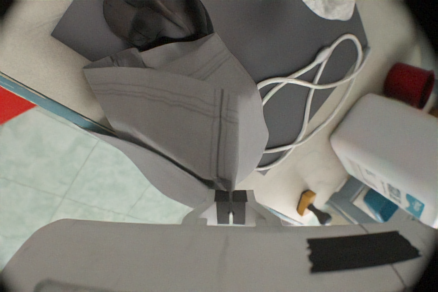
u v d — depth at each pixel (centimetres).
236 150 15.0
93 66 17.5
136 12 15.0
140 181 128.3
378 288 6.2
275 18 23.0
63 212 114.8
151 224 10.3
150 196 137.2
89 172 111.1
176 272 7.6
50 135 93.7
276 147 33.8
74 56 16.8
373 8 29.3
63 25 15.2
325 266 7.3
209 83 15.8
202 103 14.5
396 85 38.1
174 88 14.5
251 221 12.8
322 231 9.1
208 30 17.6
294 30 24.8
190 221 11.4
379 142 32.3
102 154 109.8
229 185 14.4
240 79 17.5
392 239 8.0
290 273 7.3
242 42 22.7
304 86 30.1
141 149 18.4
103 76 16.1
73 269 7.7
